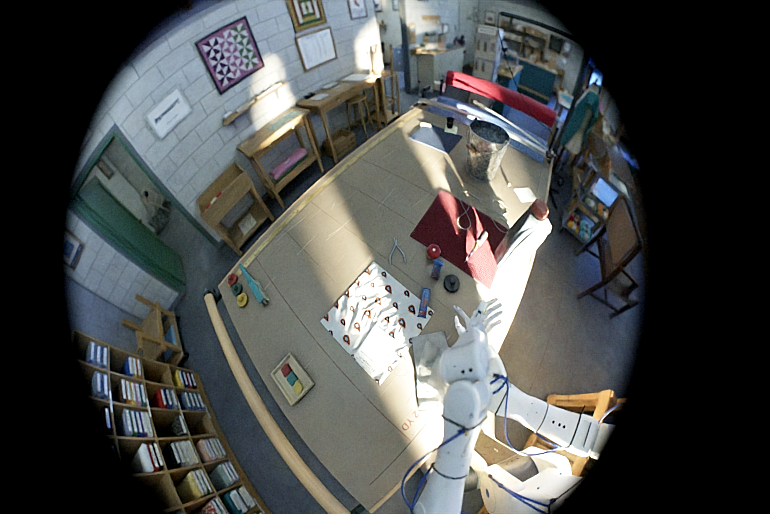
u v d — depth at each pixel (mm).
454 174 1095
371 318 812
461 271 823
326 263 975
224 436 1374
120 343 1214
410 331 757
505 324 675
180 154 1523
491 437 599
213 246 2619
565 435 237
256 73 1665
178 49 895
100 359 617
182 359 1841
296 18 1494
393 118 3176
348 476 537
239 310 949
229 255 2438
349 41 2154
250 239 2476
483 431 672
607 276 932
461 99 3390
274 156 2509
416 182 1112
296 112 2063
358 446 590
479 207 954
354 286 891
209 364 1763
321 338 812
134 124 951
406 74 3426
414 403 631
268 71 1748
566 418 260
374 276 895
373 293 860
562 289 1383
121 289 1428
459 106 1481
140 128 1024
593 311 1162
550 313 1334
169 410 1002
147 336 1331
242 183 1924
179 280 2285
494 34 1445
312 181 2742
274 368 782
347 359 754
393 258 918
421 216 995
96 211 974
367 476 528
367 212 1071
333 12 1701
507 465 343
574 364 1050
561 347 1167
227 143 1911
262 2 1132
